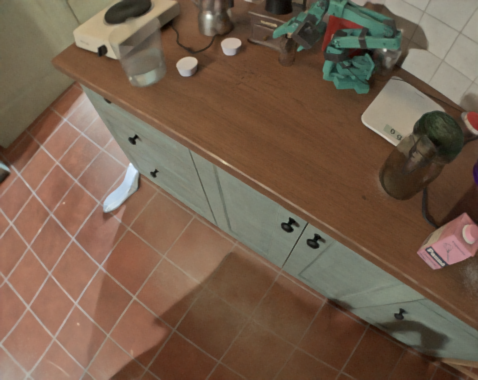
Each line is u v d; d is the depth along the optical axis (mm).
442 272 491
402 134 578
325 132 584
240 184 711
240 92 610
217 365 1194
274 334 1264
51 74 1527
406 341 1126
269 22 601
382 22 460
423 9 502
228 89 612
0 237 1300
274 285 1345
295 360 1223
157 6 655
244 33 694
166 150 831
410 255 500
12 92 1362
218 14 625
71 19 1435
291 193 529
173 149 785
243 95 607
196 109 587
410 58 646
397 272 494
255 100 604
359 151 573
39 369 1074
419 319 780
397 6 536
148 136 822
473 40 485
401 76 676
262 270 1367
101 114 943
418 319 786
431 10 492
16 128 1510
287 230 685
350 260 704
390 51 587
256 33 646
